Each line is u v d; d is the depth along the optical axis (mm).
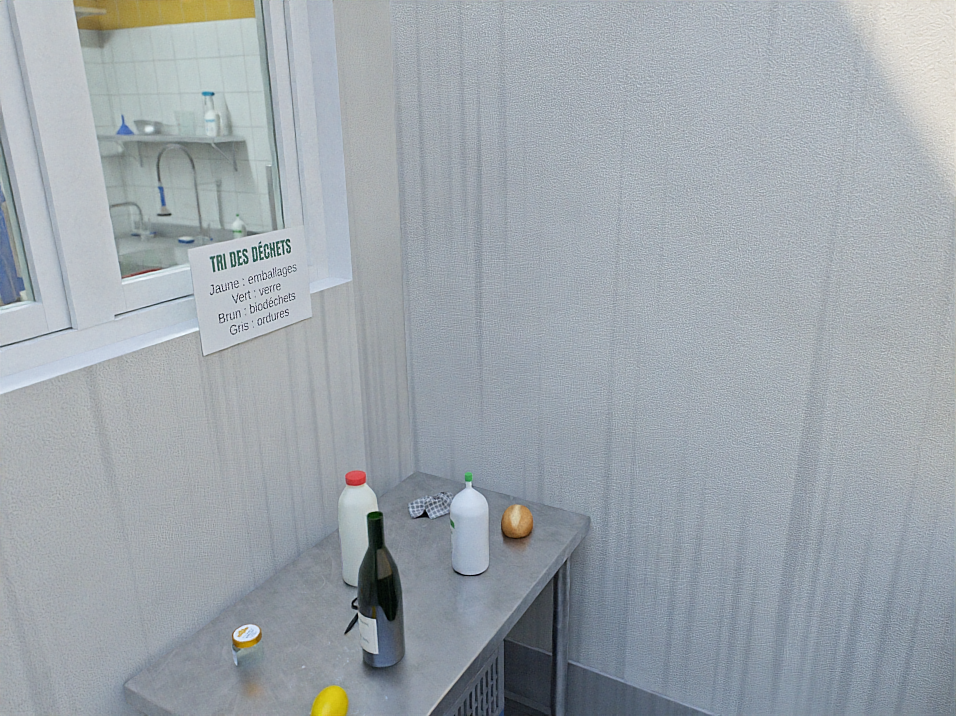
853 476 1526
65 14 1198
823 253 1435
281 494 1668
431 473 2092
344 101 1658
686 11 1433
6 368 1181
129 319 1355
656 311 1633
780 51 1375
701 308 1582
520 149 1682
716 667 1815
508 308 1816
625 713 1978
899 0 1267
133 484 1331
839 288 1439
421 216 1864
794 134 1402
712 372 1610
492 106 1686
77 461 1232
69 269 1244
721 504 1687
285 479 1672
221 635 1428
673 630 1845
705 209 1520
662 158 1534
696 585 1778
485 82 1678
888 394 1450
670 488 1738
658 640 1876
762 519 1649
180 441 1406
